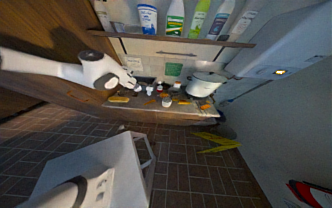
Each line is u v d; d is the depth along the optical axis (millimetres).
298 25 291
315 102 533
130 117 936
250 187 763
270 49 366
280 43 338
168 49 583
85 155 367
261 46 402
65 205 183
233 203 676
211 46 541
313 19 267
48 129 1086
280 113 683
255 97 897
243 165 890
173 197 680
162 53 573
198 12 353
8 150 866
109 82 254
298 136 575
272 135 709
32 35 251
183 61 653
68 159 351
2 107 1077
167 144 1034
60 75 218
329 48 335
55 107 1420
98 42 470
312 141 520
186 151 982
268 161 705
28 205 151
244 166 878
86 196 228
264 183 707
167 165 856
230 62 597
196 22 383
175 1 319
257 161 781
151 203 647
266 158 722
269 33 377
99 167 323
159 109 576
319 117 510
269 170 690
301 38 312
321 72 530
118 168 338
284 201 569
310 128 534
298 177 547
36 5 249
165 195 686
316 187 438
